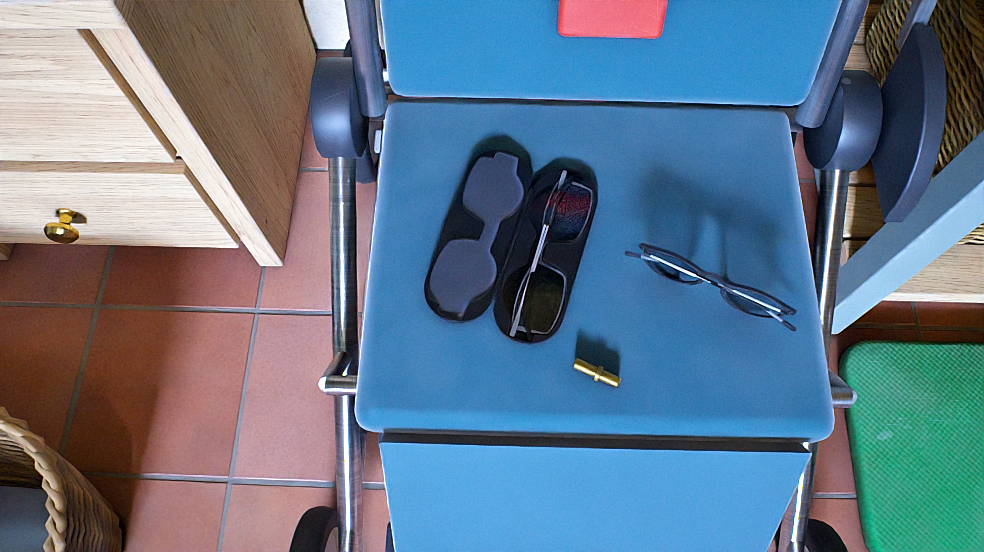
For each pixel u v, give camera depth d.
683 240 0.551
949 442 0.783
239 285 0.891
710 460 0.501
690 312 0.529
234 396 0.836
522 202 0.559
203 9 0.640
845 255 0.765
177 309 0.880
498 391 0.506
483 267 0.539
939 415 0.795
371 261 0.551
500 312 0.524
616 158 0.580
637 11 0.466
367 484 0.798
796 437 0.502
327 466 0.805
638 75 0.513
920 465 0.774
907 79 0.509
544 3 0.476
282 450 0.812
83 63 0.536
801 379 0.509
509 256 0.539
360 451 0.643
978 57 0.625
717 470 0.507
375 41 0.532
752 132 0.590
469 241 0.546
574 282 0.538
